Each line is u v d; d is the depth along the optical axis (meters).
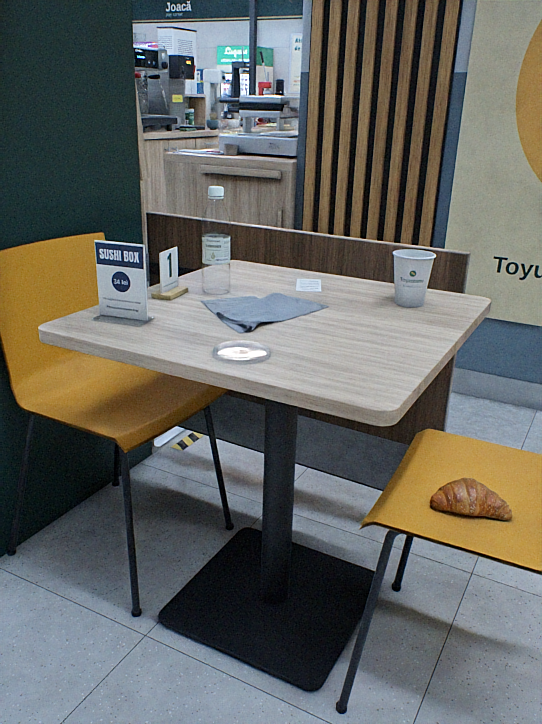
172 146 4.959
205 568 1.720
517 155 2.452
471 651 1.508
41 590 1.655
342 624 1.550
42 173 1.635
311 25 2.666
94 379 1.753
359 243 1.727
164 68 4.920
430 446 1.447
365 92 2.630
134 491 2.074
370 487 1.942
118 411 1.576
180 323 1.281
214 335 1.221
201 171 3.040
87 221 1.800
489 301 1.480
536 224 2.493
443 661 1.478
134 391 1.691
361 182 2.749
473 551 1.117
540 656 1.502
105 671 1.429
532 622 1.598
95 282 1.795
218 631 1.519
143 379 1.758
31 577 1.698
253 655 1.457
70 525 1.904
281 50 9.143
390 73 2.564
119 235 1.924
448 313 1.387
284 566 1.570
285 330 1.258
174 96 5.314
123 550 1.805
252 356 1.126
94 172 1.788
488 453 1.422
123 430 1.475
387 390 1.007
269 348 1.164
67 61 1.638
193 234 1.989
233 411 2.120
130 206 1.941
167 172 3.156
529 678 1.444
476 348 2.758
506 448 1.438
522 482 1.328
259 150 3.068
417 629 1.564
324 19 2.635
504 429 2.540
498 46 2.375
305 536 1.882
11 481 1.745
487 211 2.561
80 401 1.624
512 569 1.776
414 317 1.355
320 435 1.975
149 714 1.334
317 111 2.748
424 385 1.067
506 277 2.603
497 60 2.389
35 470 1.813
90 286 1.785
